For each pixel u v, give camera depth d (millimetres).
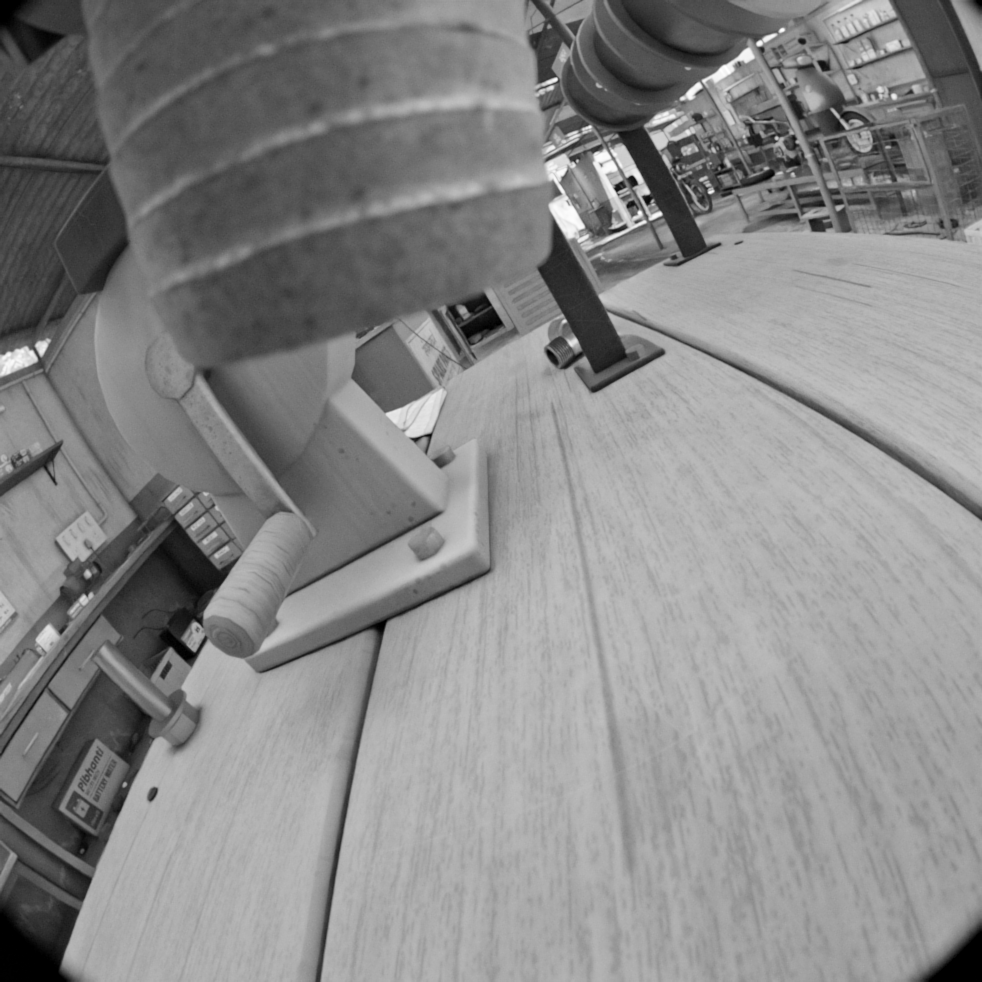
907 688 55
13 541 1338
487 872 72
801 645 79
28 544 1424
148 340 157
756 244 345
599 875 62
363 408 198
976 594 55
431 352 2531
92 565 1593
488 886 69
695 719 81
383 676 150
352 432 184
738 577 105
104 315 150
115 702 1526
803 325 185
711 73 211
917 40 1266
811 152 1832
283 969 57
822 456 117
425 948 58
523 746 98
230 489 189
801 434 131
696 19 137
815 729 62
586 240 13485
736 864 50
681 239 412
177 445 178
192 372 149
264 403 173
